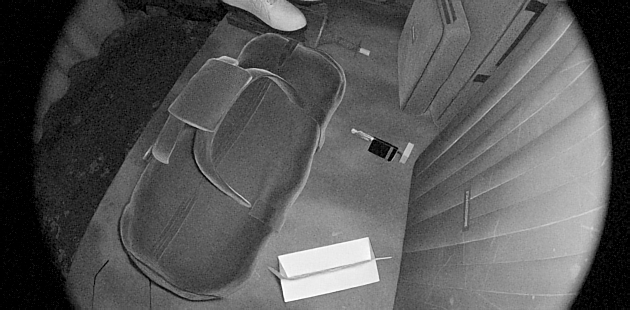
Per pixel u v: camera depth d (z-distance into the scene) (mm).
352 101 666
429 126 642
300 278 401
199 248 347
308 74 465
